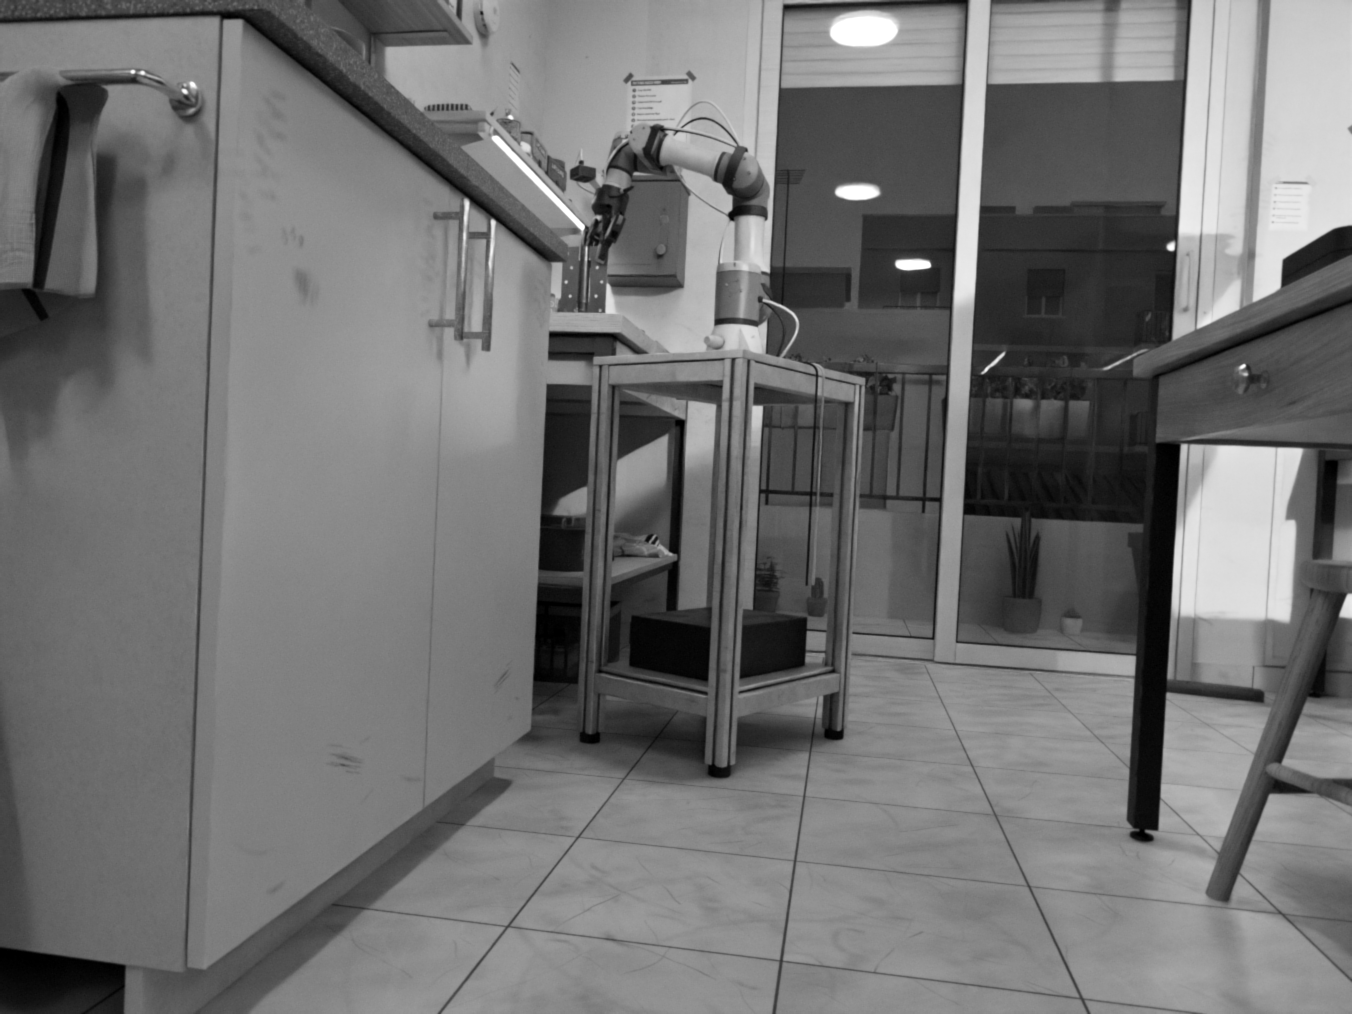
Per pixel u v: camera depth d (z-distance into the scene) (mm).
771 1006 1000
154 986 877
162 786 850
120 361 852
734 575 1778
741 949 1122
